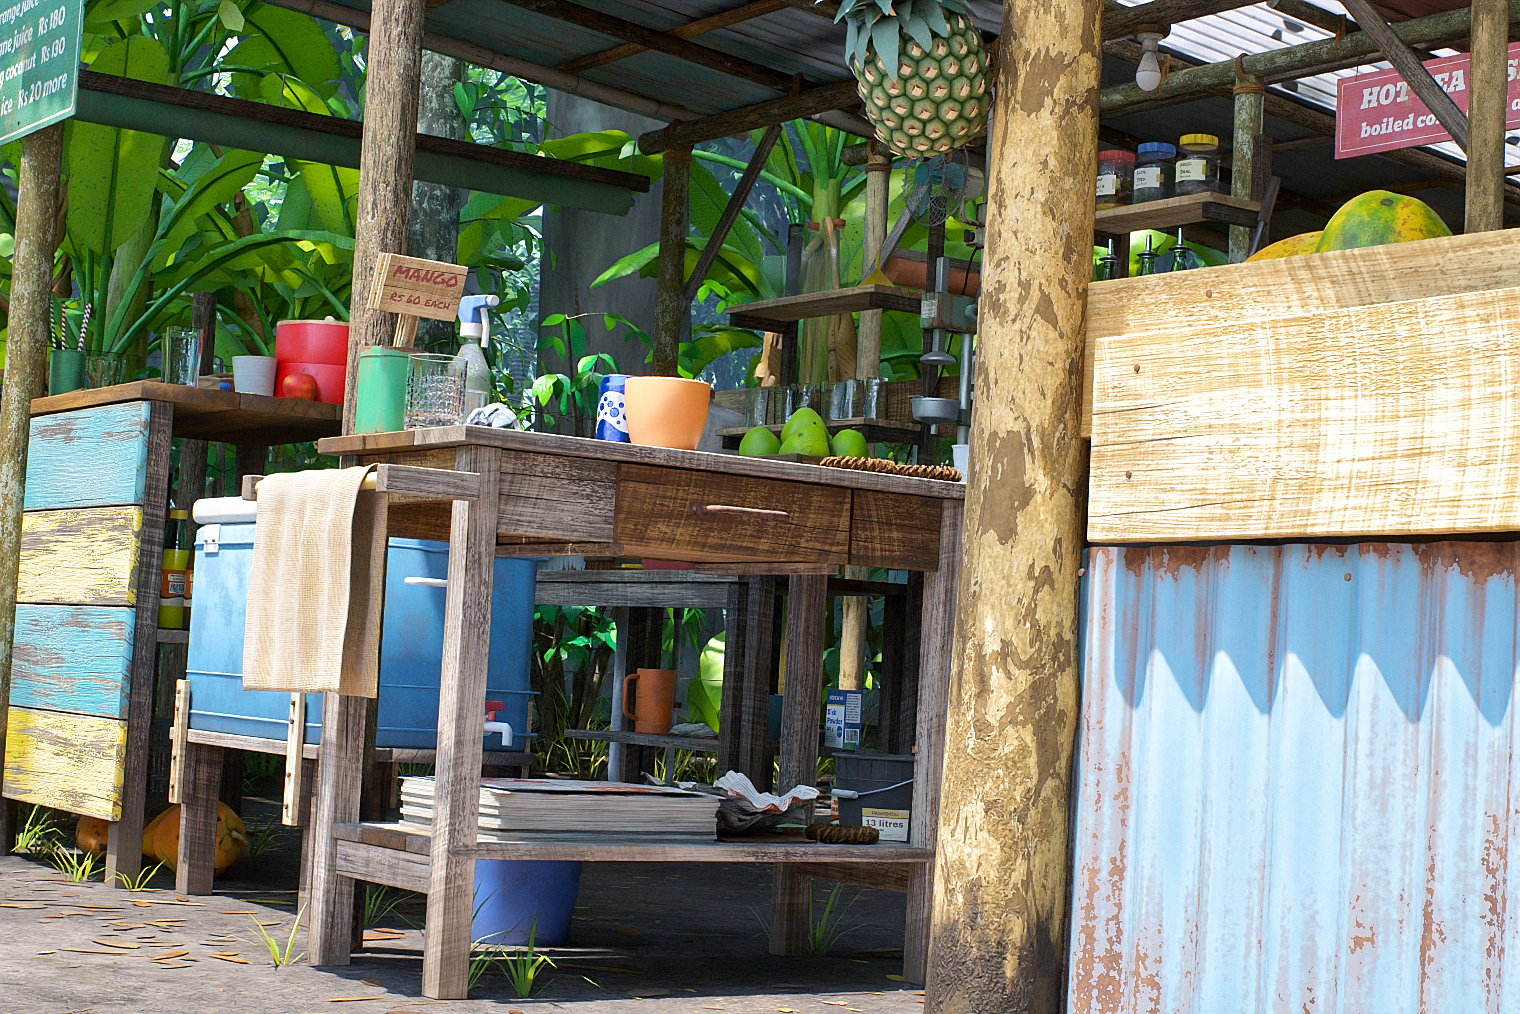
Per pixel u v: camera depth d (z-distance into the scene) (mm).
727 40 7150
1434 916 1856
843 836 3689
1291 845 1978
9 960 3353
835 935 4022
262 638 3413
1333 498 1934
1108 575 2177
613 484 3404
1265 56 7212
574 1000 3299
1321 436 1950
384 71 3703
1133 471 2117
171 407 4512
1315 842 1971
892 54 2182
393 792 4620
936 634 3724
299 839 5868
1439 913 1853
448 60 9017
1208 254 12184
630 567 6833
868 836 3703
